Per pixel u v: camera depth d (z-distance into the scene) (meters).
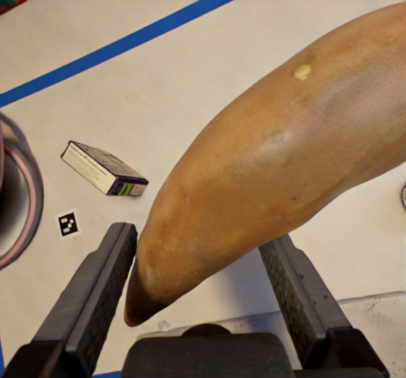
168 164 0.321
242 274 0.291
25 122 0.384
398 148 0.066
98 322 0.068
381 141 0.063
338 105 0.062
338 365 0.057
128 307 0.105
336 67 0.063
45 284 0.360
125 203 0.334
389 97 0.061
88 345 0.063
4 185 0.389
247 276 0.289
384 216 0.258
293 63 0.072
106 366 0.329
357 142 0.063
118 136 0.342
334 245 0.268
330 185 0.067
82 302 0.067
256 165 0.066
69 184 0.359
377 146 0.063
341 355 0.057
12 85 0.394
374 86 0.061
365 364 0.055
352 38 0.065
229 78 0.306
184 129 0.318
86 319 0.063
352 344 0.059
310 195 0.068
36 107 0.380
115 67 0.349
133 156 0.335
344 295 0.263
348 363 0.055
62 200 0.360
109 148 0.345
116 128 0.344
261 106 0.069
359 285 0.260
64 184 0.361
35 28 0.387
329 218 0.270
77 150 0.271
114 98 0.347
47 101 0.376
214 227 0.077
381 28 0.063
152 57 0.335
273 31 0.296
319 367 0.066
